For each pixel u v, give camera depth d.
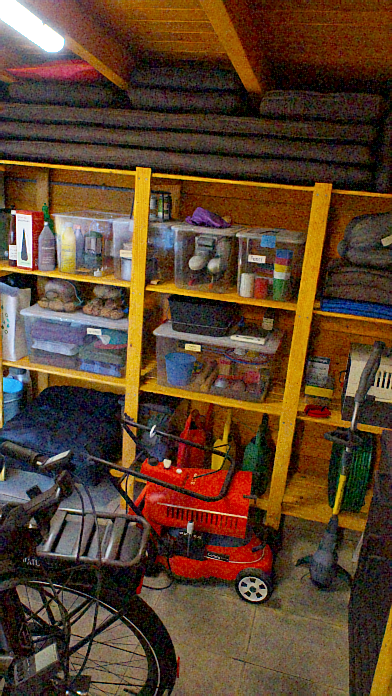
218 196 2.766
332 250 2.685
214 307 2.466
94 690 1.837
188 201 2.803
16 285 2.992
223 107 2.128
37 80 2.356
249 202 2.724
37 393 3.388
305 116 2.082
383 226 2.159
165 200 2.629
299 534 2.745
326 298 2.321
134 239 2.387
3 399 2.843
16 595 0.981
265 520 2.836
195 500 2.256
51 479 3.033
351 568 2.533
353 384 2.384
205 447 2.512
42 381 3.299
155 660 1.477
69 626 0.865
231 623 2.161
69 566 1.292
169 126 2.196
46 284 2.808
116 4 1.745
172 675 1.493
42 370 2.731
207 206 2.785
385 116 2.029
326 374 2.811
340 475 2.268
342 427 2.608
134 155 2.245
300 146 2.083
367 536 1.739
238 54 1.732
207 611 2.210
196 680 1.905
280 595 2.329
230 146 2.138
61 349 2.750
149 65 2.351
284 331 2.864
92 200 2.937
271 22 1.748
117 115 2.228
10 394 2.925
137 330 2.507
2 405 2.841
